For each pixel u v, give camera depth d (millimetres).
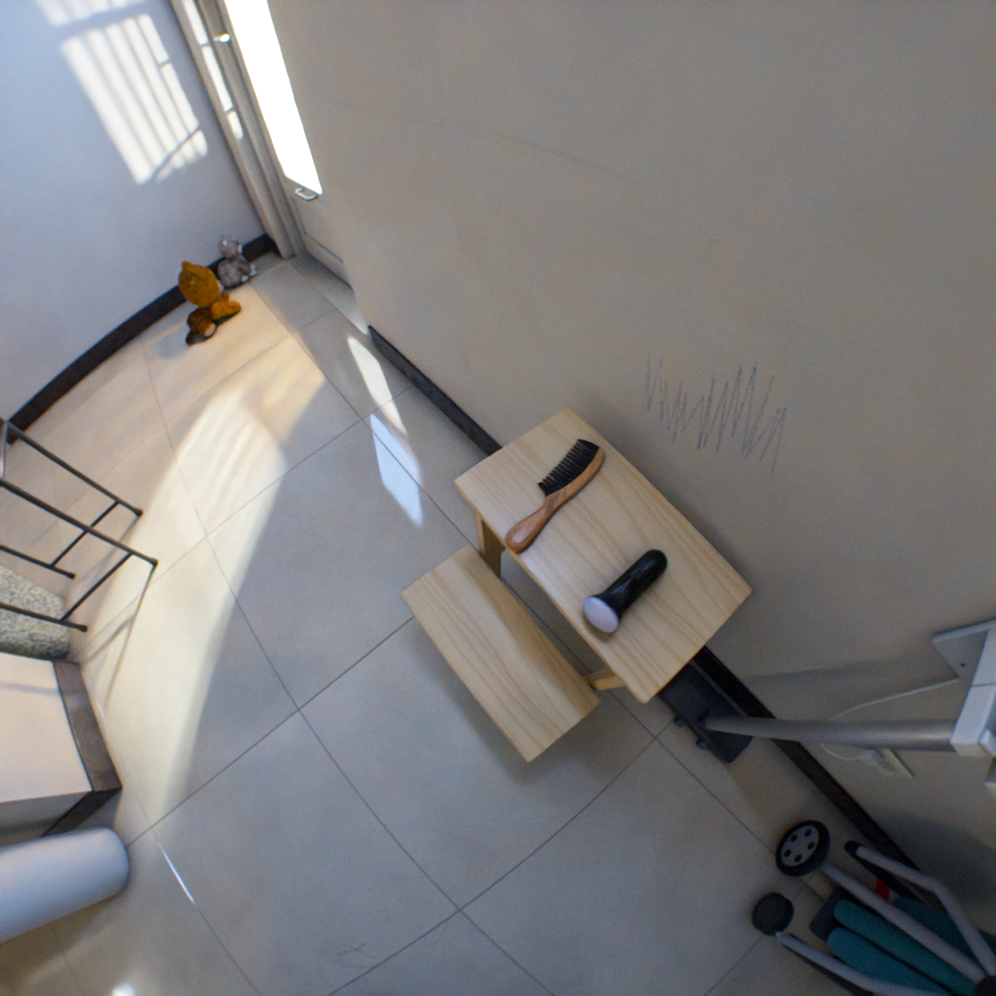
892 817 577
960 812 399
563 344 582
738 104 201
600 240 400
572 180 364
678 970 600
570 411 610
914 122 131
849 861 680
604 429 647
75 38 518
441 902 683
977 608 275
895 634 388
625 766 821
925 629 345
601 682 614
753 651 692
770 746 826
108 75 663
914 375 236
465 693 889
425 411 1214
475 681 671
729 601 491
